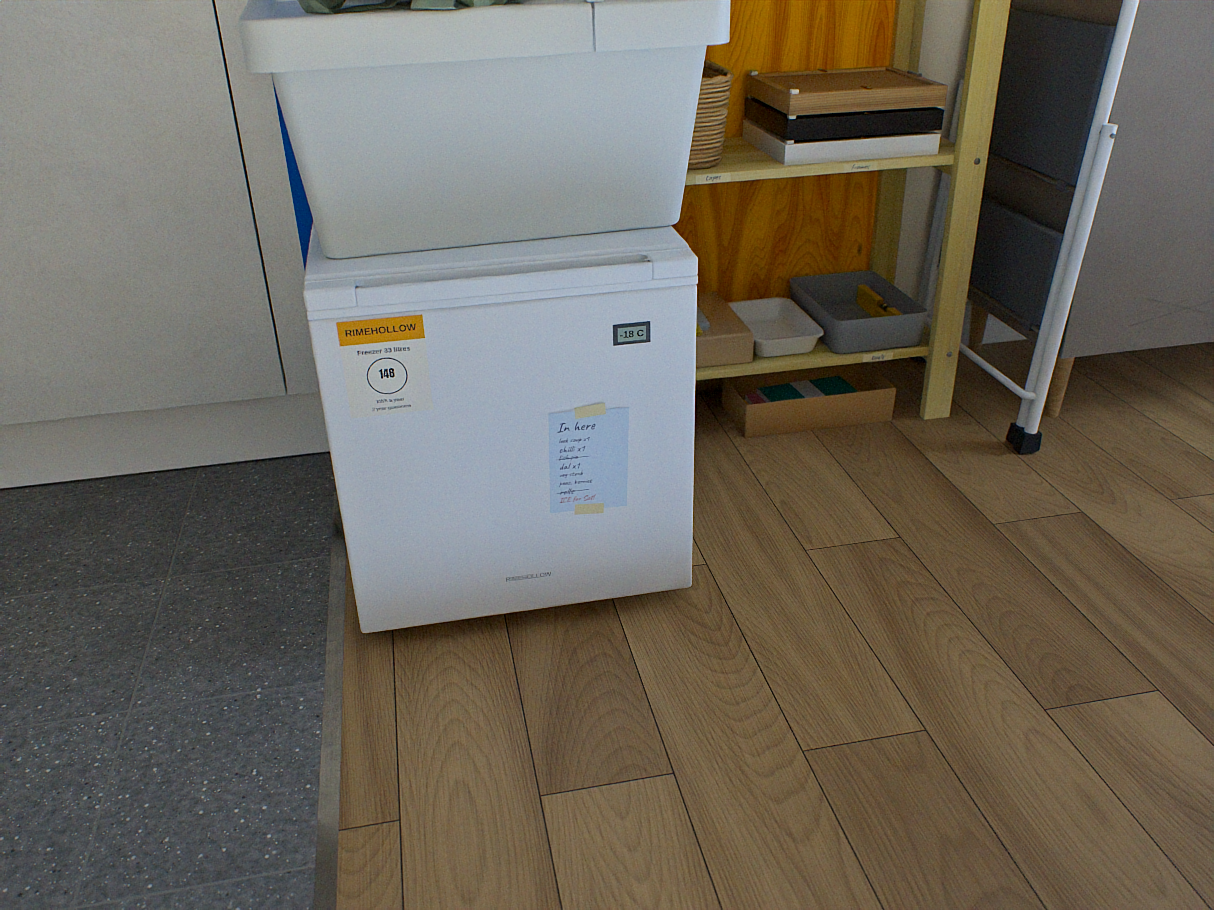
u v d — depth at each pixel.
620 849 1.136
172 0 1.502
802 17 1.918
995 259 1.937
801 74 1.915
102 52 1.515
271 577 1.609
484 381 1.288
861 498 1.768
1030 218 1.852
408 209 1.266
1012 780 1.208
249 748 1.287
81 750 1.291
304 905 1.084
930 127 1.785
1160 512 1.704
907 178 2.132
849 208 2.111
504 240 1.320
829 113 1.792
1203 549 1.608
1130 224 1.779
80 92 1.534
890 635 1.446
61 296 1.663
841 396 1.968
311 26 1.109
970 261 1.877
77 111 1.545
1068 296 1.749
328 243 1.267
